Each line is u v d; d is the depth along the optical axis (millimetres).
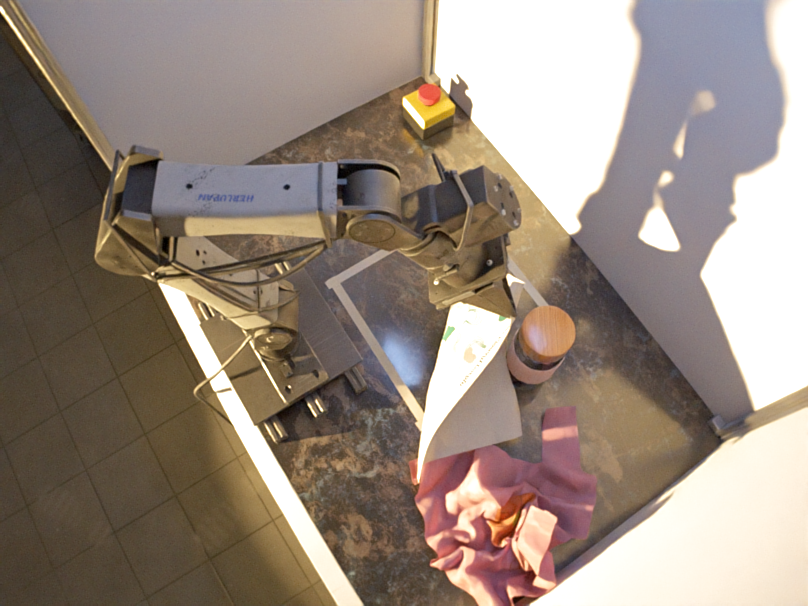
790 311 689
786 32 513
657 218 829
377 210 570
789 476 506
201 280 659
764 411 793
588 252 1041
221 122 994
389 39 1060
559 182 1005
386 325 999
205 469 1685
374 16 993
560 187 1011
